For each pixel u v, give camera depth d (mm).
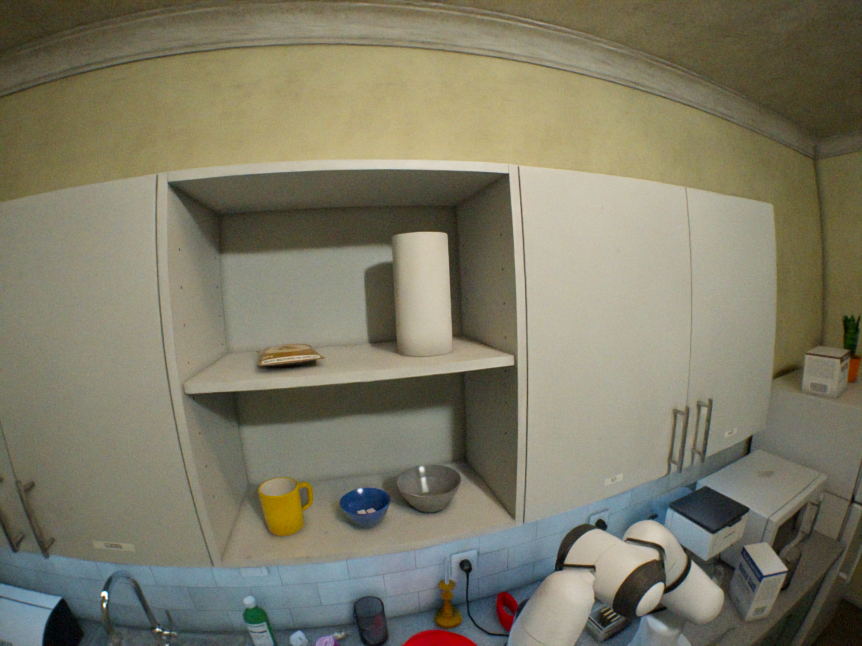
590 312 691
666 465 780
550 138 1011
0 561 650
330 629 926
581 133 1036
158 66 745
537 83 993
